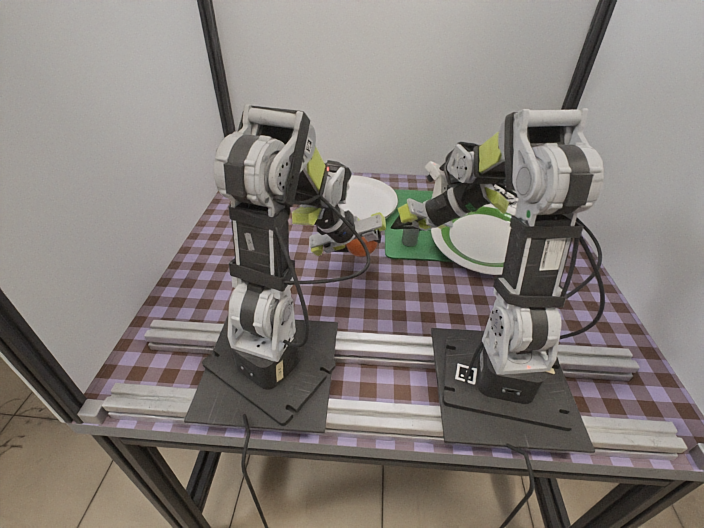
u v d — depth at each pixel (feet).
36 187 1.724
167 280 2.793
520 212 1.562
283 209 1.572
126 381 2.151
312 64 3.466
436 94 3.551
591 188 1.347
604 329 2.462
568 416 1.815
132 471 2.418
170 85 2.808
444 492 3.981
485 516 3.814
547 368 1.770
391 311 2.573
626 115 2.760
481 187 2.170
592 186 1.344
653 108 2.492
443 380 1.996
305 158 1.614
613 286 2.772
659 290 2.365
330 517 3.802
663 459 1.827
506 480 4.072
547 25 3.143
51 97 1.778
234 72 3.558
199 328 2.279
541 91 3.466
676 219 2.260
